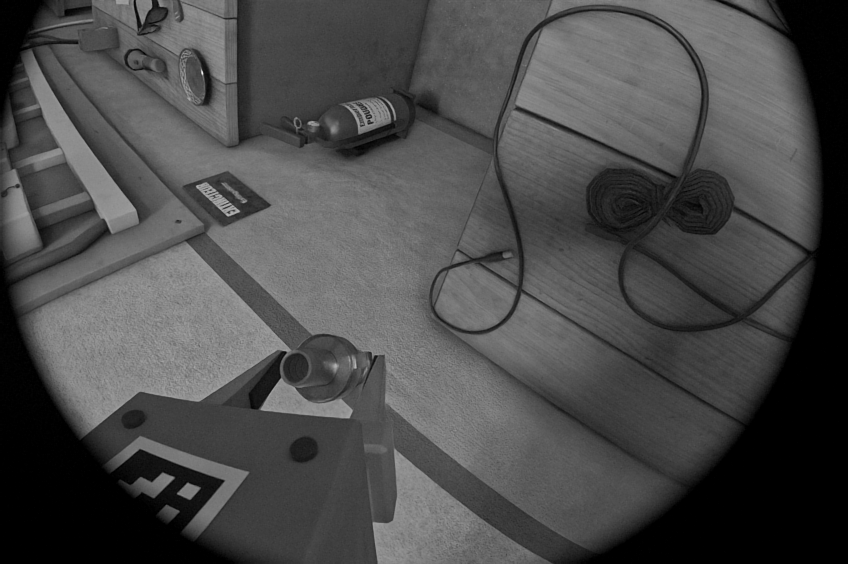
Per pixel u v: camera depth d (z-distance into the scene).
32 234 0.420
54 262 0.429
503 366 0.482
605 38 0.287
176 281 0.495
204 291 0.494
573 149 0.335
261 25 0.750
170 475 0.062
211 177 0.708
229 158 0.783
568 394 0.433
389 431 0.098
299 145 0.749
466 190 0.896
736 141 0.254
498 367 0.497
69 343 0.374
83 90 0.907
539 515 0.342
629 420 0.392
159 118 0.864
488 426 0.422
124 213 0.512
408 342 0.502
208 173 0.723
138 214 0.556
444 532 0.317
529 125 0.352
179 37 0.786
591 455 0.408
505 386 0.473
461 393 0.453
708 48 0.245
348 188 0.788
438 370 0.475
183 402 0.087
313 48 0.896
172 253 0.535
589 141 0.327
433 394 0.445
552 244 0.380
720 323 0.296
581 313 0.386
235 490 0.061
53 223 0.489
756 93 0.235
